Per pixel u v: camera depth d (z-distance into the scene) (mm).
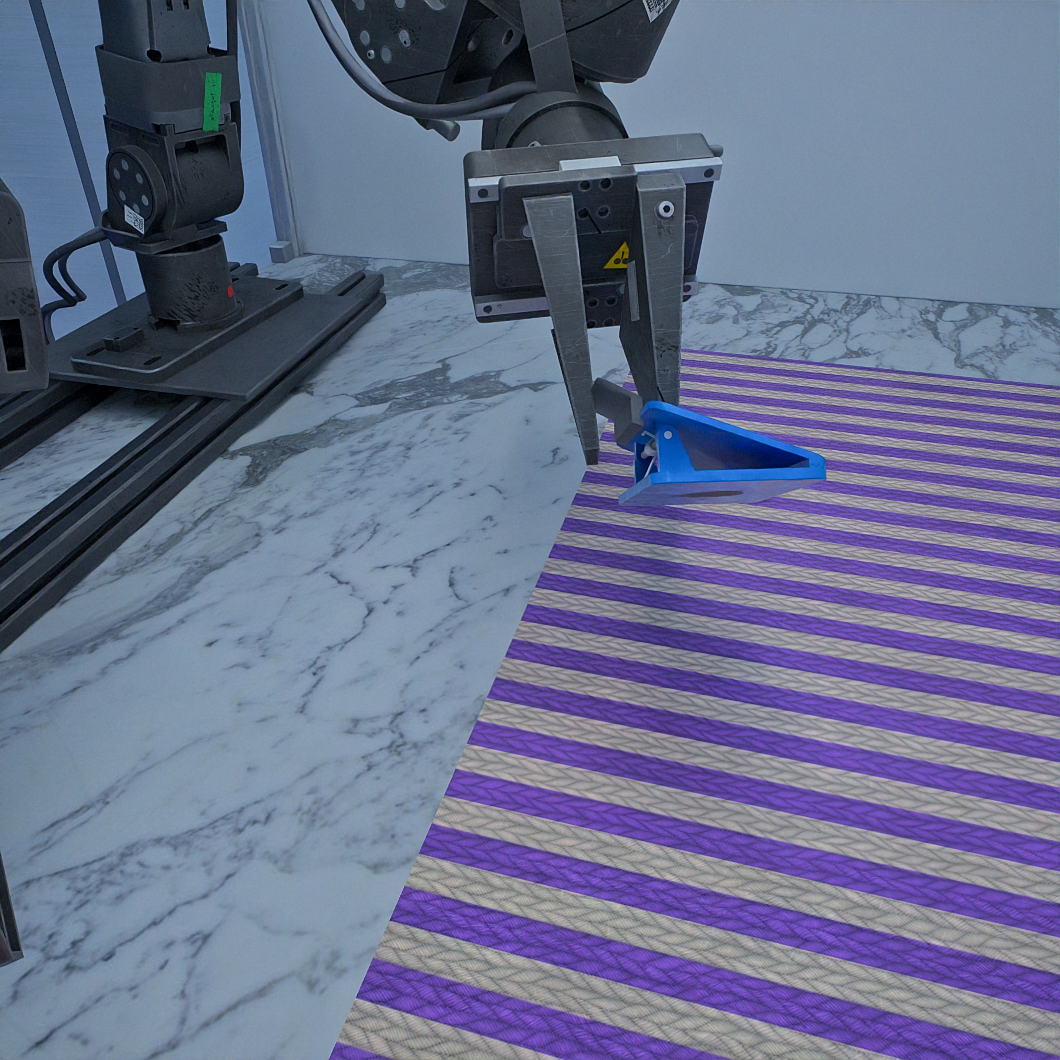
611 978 277
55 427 589
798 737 360
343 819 331
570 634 414
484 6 377
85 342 632
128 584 453
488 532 490
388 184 862
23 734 368
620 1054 258
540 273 354
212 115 546
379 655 406
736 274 826
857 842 318
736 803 333
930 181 741
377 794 340
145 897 305
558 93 368
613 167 324
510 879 307
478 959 283
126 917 298
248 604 438
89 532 455
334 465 553
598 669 394
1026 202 731
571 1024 266
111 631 422
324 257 914
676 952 284
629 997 272
